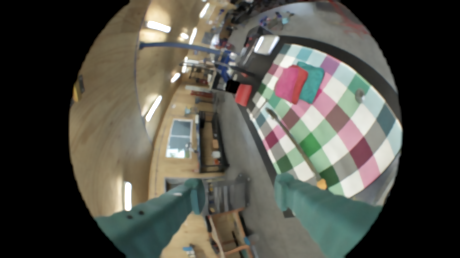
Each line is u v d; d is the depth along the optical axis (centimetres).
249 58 61.6
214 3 221.9
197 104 525.9
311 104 24.7
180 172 254.4
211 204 175.3
